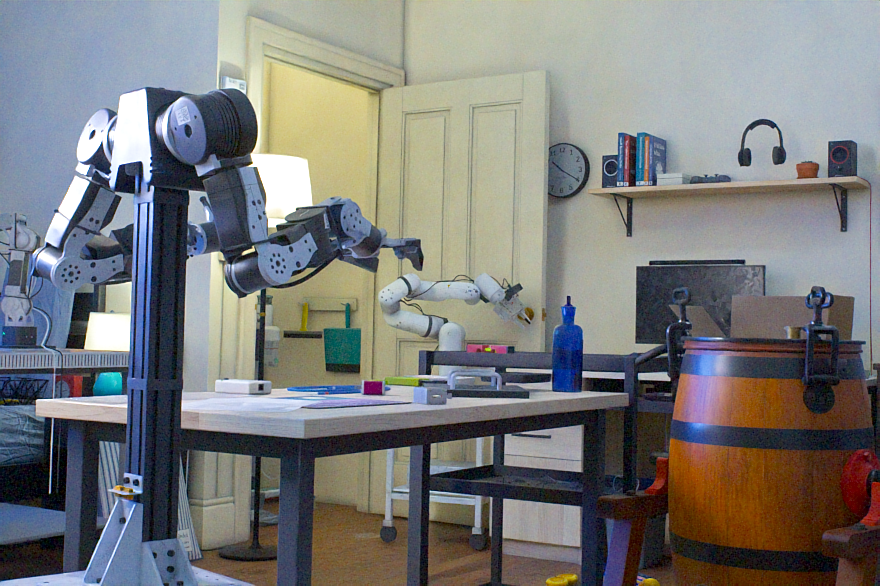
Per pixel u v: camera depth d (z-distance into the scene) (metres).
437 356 3.219
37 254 1.972
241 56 4.915
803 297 4.511
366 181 5.843
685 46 5.154
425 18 5.868
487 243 5.398
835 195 4.654
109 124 1.910
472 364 3.161
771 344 2.308
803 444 2.267
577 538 4.547
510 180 5.347
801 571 2.259
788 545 2.259
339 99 6.120
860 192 4.739
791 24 4.918
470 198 5.461
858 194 4.743
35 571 4.215
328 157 6.138
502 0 5.644
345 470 5.982
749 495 2.279
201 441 1.988
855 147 4.670
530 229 5.271
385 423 1.995
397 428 2.025
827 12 4.843
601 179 5.330
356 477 5.944
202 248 2.133
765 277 4.921
